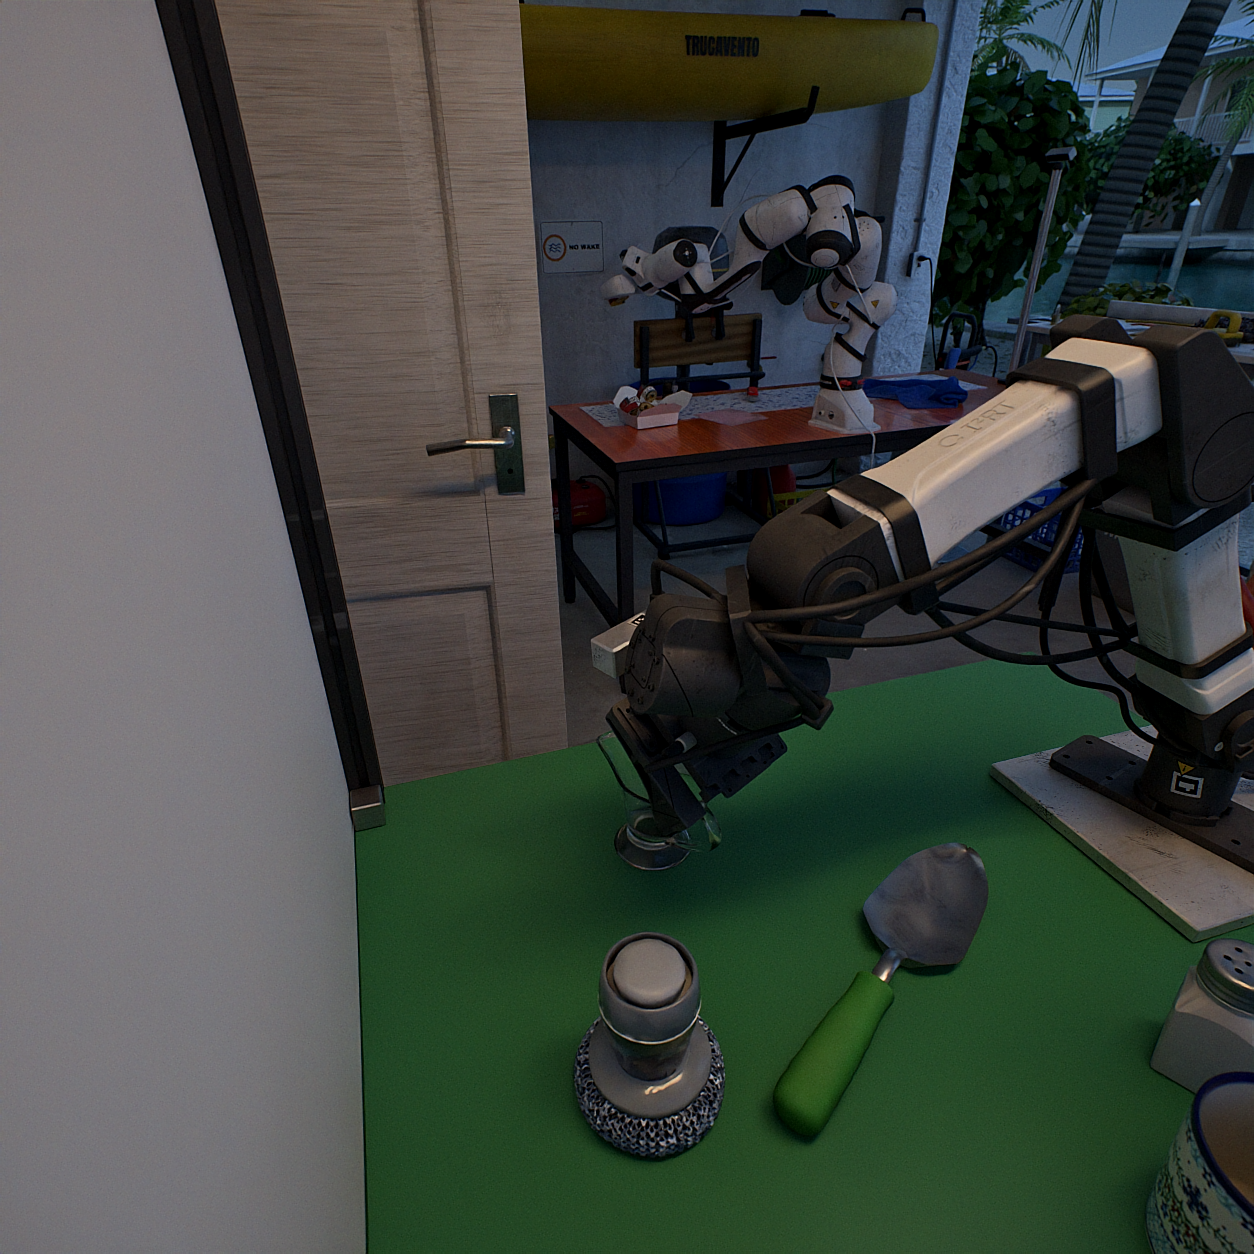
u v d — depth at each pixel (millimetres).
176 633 262
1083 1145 478
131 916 186
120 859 185
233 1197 228
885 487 457
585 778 787
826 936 612
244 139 519
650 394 2475
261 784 355
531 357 1138
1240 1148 442
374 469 1175
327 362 1097
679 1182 462
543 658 1372
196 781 256
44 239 210
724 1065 522
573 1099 504
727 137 3433
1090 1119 491
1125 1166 469
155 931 200
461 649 1340
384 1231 444
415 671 1343
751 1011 556
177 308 359
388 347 1102
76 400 210
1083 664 2536
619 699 2398
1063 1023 547
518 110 1001
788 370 4124
